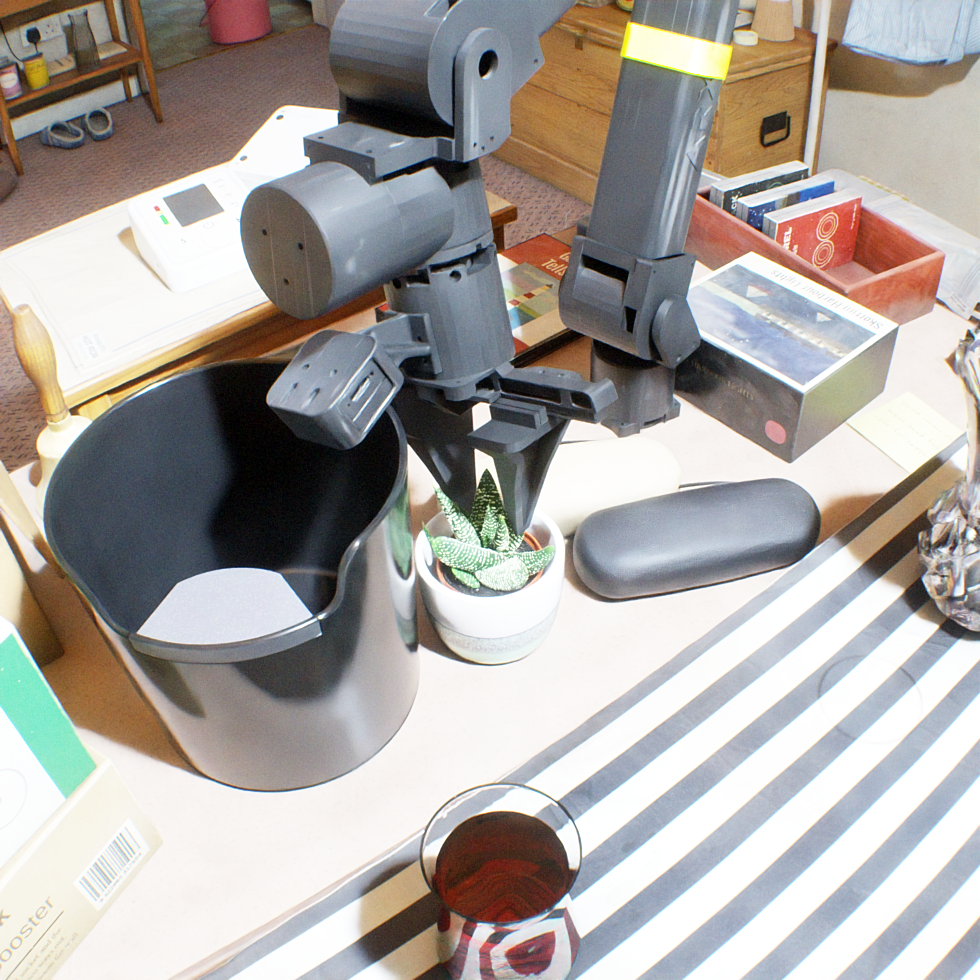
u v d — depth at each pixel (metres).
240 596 0.441
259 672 0.432
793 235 0.810
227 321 0.854
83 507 0.483
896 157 2.183
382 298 0.969
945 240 1.808
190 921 0.460
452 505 0.531
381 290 0.963
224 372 0.520
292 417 0.438
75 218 2.631
